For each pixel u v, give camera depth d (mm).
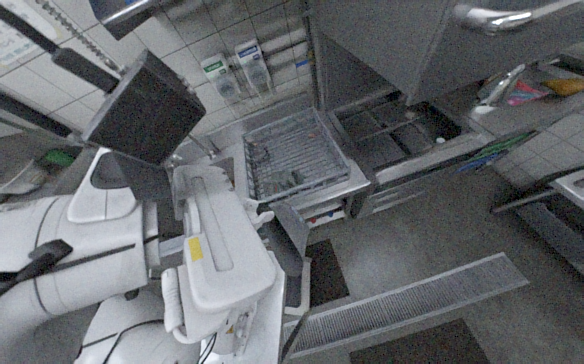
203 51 648
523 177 1131
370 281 1140
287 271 244
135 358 222
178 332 100
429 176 829
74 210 94
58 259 82
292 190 670
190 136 876
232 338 452
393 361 907
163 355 228
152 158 82
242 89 821
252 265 144
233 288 122
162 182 112
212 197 193
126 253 104
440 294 1097
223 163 1057
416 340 928
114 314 269
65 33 501
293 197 730
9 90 568
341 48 721
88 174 104
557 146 925
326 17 558
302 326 810
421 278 1075
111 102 61
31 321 84
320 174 773
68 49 59
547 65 752
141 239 110
